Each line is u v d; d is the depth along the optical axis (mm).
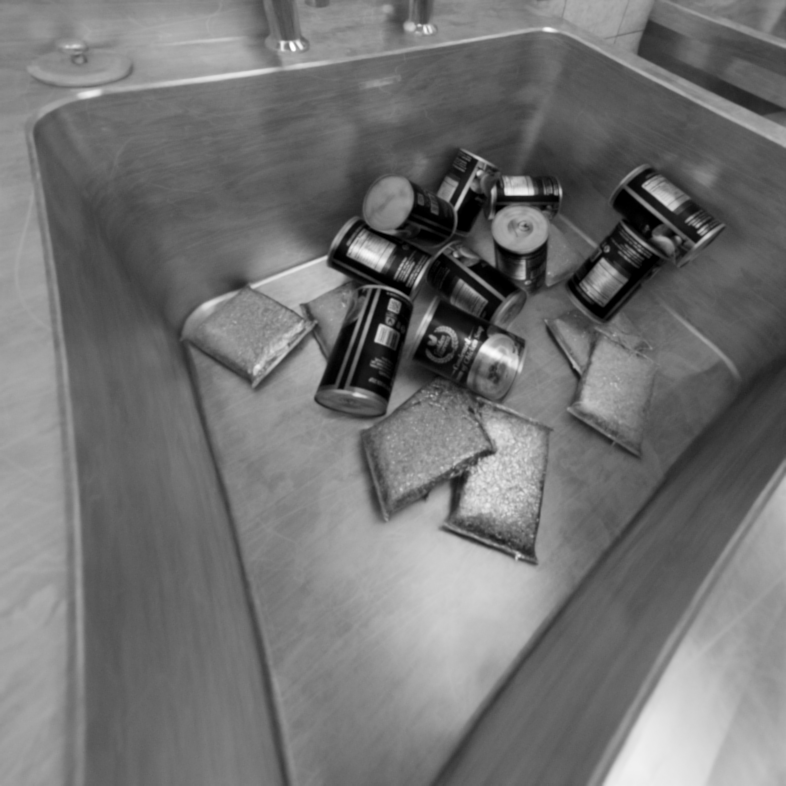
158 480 288
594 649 252
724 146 553
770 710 173
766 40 865
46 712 155
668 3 987
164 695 208
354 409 497
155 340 426
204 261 557
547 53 713
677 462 521
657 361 616
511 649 394
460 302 587
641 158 649
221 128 479
